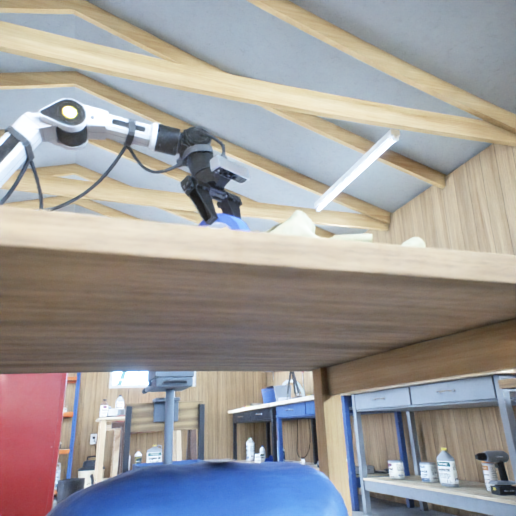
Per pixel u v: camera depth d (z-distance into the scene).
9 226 0.495
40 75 4.242
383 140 3.645
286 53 3.591
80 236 0.513
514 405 3.499
